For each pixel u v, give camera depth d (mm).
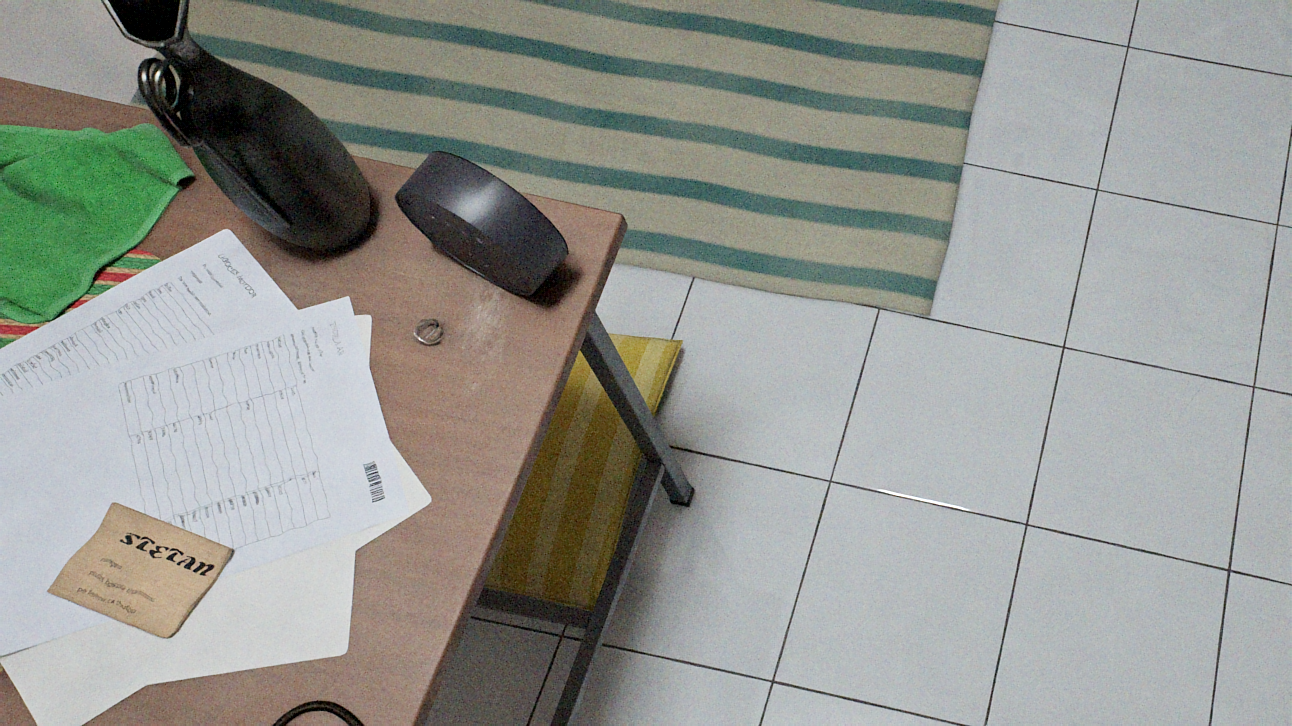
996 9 2169
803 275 1946
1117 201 2026
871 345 1908
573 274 1114
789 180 2020
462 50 2102
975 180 2036
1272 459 1850
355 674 970
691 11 2151
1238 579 1774
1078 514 1806
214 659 972
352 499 1023
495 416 1057
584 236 1130
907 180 2024
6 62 2063
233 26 2099
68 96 1170
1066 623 1741
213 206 1130
